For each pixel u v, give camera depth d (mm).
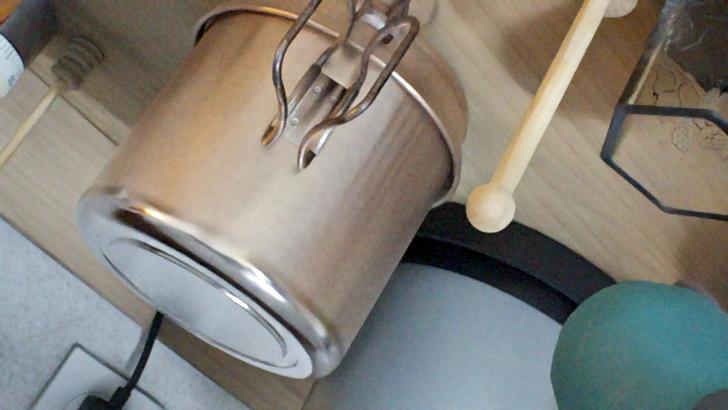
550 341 457
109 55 545
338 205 340
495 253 459
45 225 629
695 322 141
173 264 338
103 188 341
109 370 663
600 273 461
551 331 458
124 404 650
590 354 143
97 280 650
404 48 294
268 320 338
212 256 320
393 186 358
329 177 340
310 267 333
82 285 662
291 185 333
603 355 141
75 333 658
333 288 341
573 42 260
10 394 628
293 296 328
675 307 143
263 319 344
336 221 340
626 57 328
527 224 465
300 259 330
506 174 242
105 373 661
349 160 344
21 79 621
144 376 688
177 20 469
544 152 405
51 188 632
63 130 638
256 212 326
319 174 338
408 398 447
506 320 456
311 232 334
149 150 341
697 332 139
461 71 386
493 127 409
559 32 336
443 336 456
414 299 473
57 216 634
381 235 357
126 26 503
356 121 348
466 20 357
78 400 648
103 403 635
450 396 444
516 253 458
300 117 340
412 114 362
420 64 368
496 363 449
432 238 477
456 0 350
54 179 634
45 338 644
